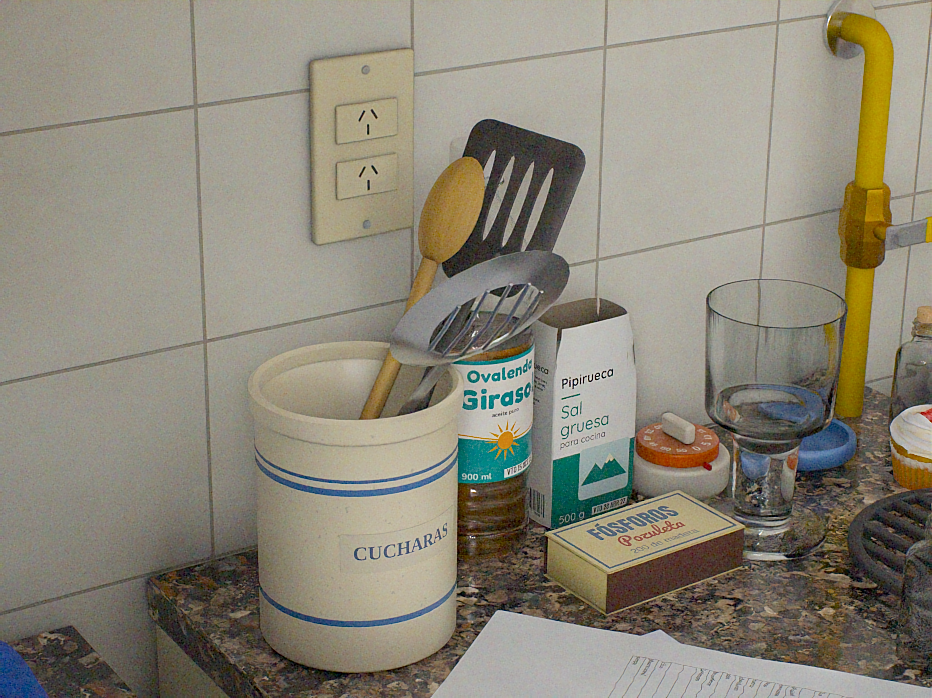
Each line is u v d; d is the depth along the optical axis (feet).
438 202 3.990
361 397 4.094
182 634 4.146
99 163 3.911
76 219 3.923
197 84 3.970
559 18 4.385
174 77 3.939
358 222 4.243
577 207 4.578
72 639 4.151
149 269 4.043
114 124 3.902
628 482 4.563
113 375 4.076
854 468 4.796
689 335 4.889
